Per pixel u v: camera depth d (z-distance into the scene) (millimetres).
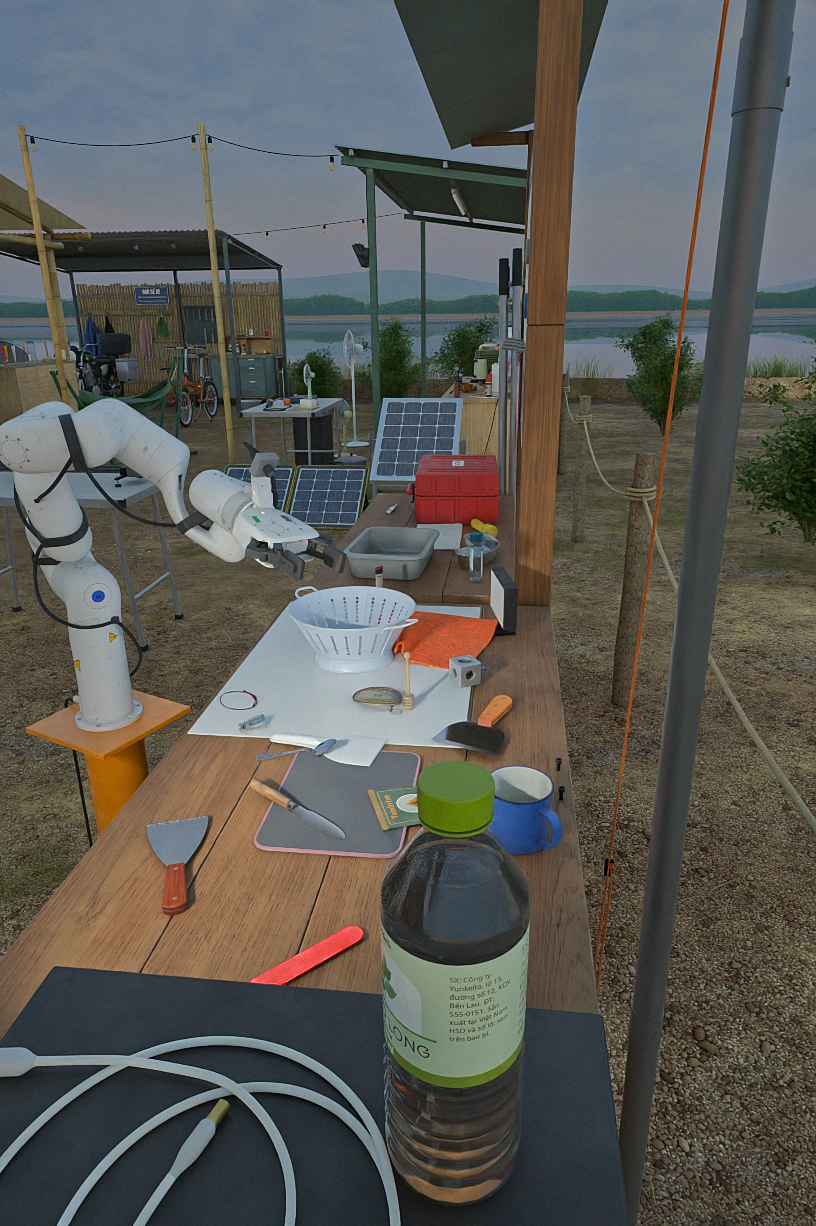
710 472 586
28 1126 421
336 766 1257
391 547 2417
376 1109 427
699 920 2021
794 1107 1548
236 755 1302
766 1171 1434
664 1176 1427
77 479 3805
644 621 3985
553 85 1598
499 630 1780
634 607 2979
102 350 13854
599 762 2735
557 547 5275
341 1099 433
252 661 1650
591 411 12665
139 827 1121
